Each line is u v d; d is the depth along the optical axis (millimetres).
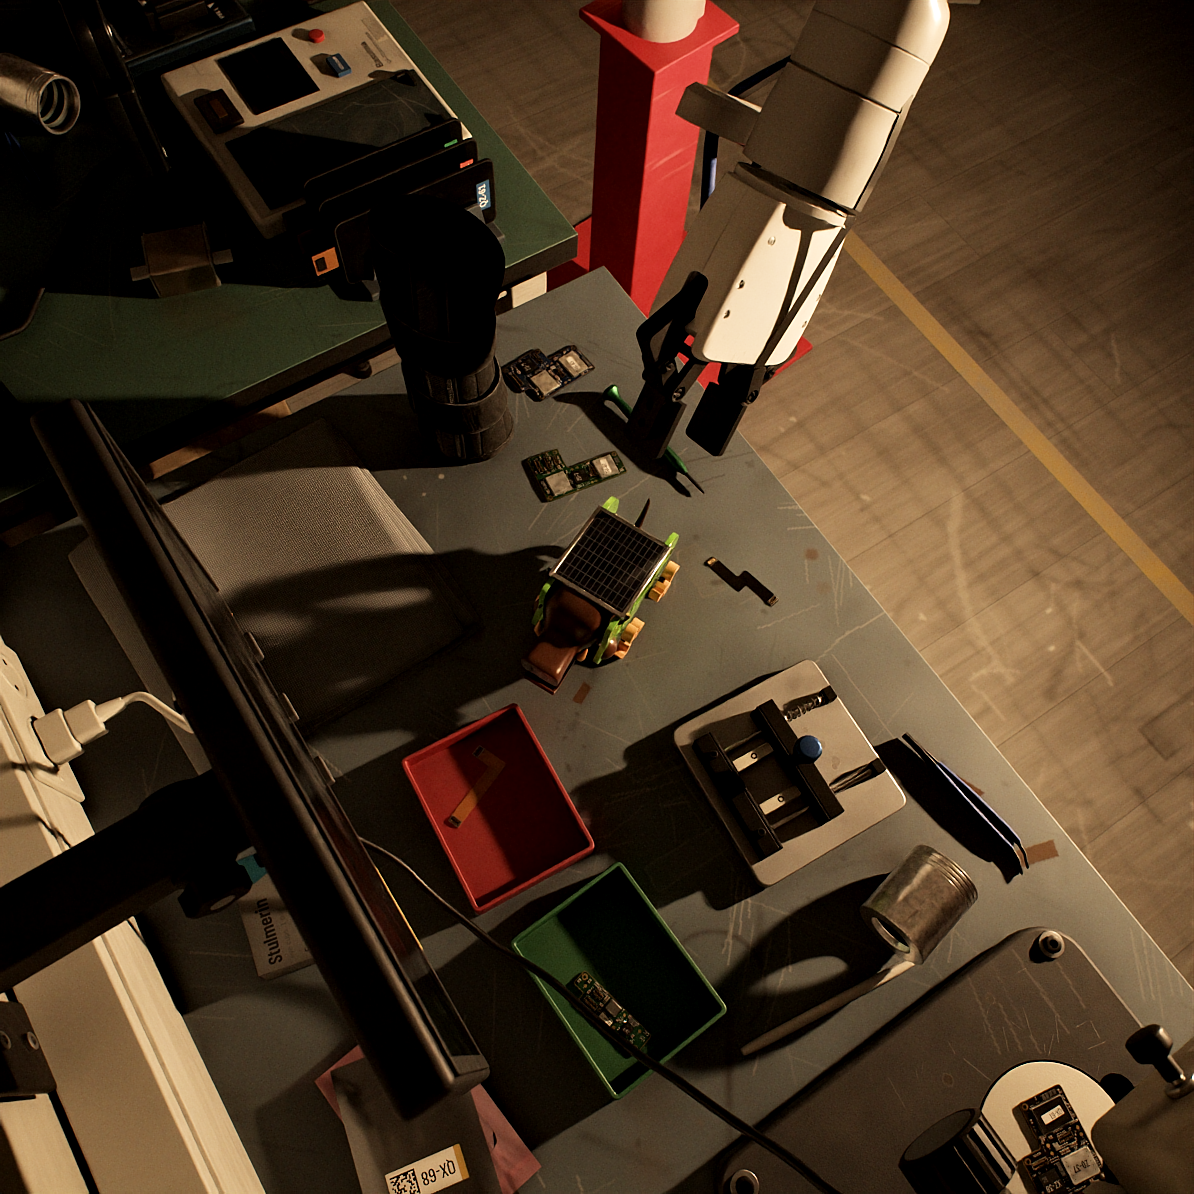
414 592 763
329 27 966
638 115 1326
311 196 838
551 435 832
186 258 845
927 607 1633
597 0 1264
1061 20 2204
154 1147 540
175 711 702
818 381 1795
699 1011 664
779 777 718
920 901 652
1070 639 1625
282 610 753
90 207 899
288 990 657
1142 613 1650
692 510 812
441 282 633
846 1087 630
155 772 707
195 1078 597
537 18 2117
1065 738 1558
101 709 671
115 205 901
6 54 901
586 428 837
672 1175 628
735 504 816
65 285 864
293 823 330
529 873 692
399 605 758
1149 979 689
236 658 403
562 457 825
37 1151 506
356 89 936
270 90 928
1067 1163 618
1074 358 1846
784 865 694
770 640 772
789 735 714
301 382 867
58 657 736
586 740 733
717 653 765
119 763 708
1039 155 2041
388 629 750
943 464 1741
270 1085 635
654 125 1329
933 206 1972
